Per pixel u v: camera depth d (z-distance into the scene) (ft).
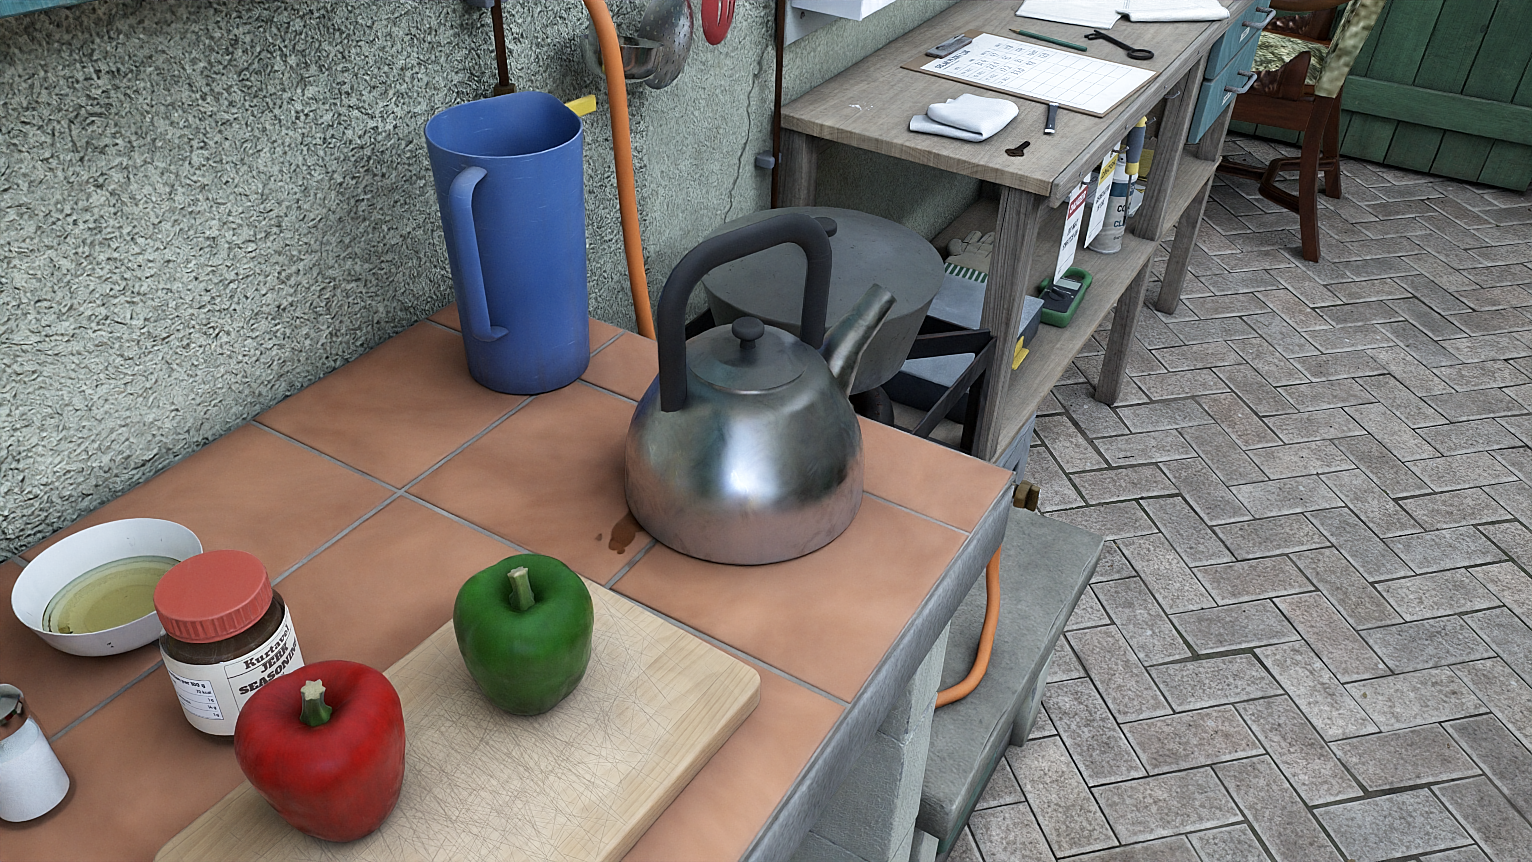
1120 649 6.494
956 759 4.241
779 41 4.931
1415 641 6.630
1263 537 7.306
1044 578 5.029
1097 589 6.883
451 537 2.875
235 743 1.977
